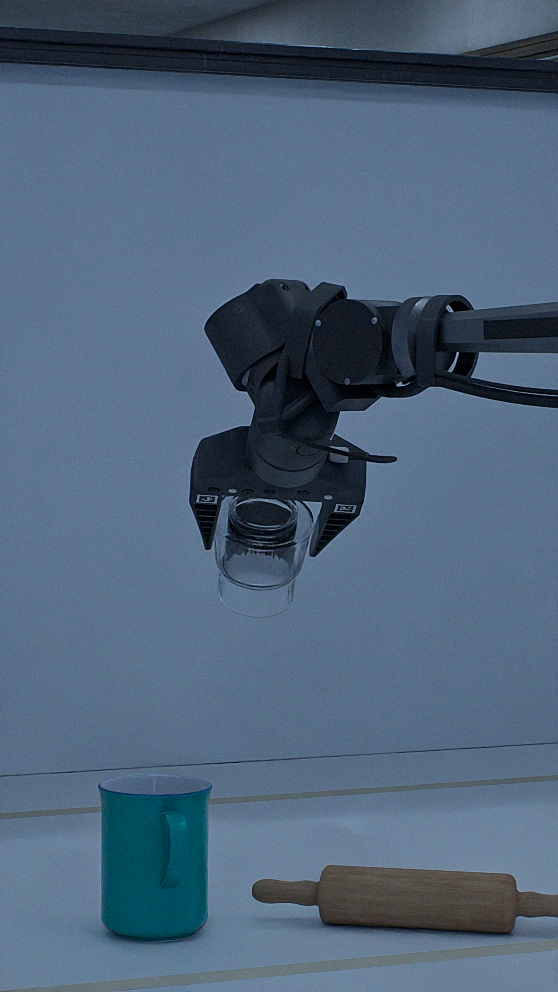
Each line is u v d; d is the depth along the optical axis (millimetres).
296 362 1599
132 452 2361
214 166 2376
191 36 7454
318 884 1740
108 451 2352
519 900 1712
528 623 2539
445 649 2504
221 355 1633
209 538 1831
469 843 2033
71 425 2336
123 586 2366
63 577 2342
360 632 2466
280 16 6832
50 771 2349
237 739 2421
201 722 2405
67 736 2353
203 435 2388
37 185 2309
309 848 2007
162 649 2385
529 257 2514
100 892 1837
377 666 2475
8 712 2329
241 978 1589
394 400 2465
